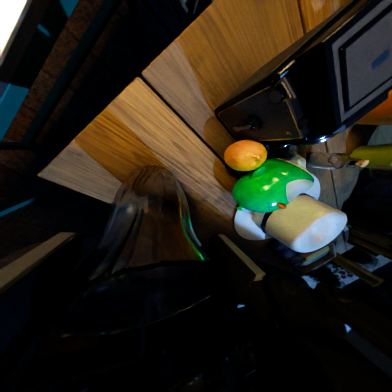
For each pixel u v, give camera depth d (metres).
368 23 0.068
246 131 0.175
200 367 2.161
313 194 0.385
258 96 0.113
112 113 0.157
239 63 0.166
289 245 0.291
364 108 0.099
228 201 0.302
